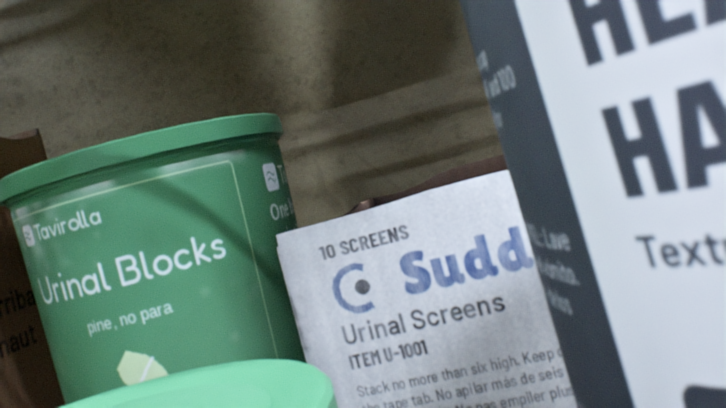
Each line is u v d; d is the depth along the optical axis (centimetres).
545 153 10.1
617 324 9.5
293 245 25.9
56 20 57.8
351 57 52.3
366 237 25.2
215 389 14.3
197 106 55.0
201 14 55.0
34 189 32.3
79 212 31.6
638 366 9.3
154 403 14.6
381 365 25.1
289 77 53.3
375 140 51.8
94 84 57.0
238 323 32.1
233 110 54.3
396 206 25.0
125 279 31.2
